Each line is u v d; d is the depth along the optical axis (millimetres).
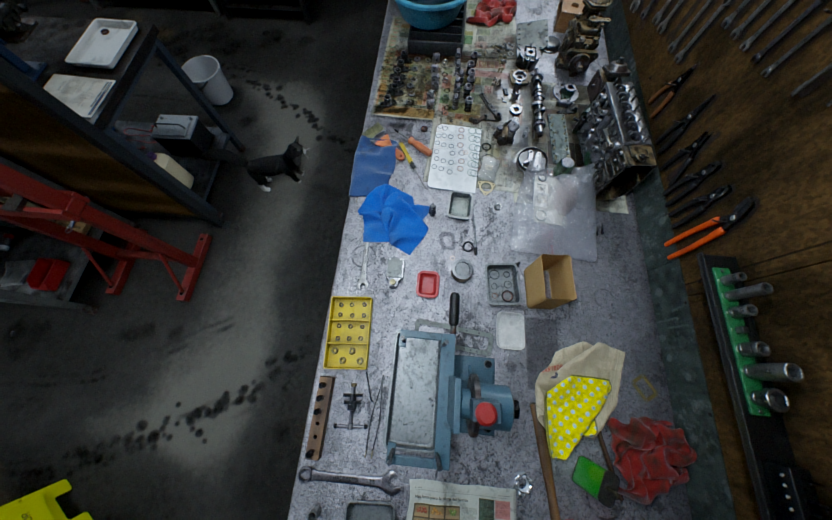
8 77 981
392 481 796
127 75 1370
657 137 972
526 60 1264
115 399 1688
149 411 1665
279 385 1706
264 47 2670
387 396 868
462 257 1014
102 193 1720
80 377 1729
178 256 1766
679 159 875
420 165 1145
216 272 1943
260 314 1847
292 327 1818
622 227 1048
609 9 1361
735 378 602
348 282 987
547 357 901
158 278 1932
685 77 865
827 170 544
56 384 1717
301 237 2025
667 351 883
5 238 1779
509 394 568
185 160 2009
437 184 1108
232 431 1628
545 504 776
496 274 991
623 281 981
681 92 890
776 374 543
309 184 2170
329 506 779
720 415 696
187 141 1895
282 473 1560
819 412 527
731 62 743
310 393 1690
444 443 646
